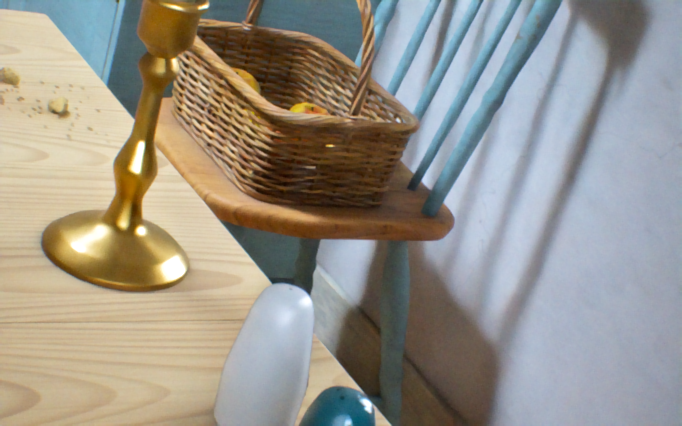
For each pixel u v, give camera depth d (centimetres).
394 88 206.6
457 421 209.2
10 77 104.3
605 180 185.3
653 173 177.7
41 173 91.4
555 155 194.1
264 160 175.7
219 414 69.0
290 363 67.3
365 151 180.7
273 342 66.8
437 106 218.4
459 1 214.2
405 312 195.5
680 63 174.2
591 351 186.5
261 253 242.8
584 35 189.6
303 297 67.4
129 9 209.0
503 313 202.7
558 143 193.6
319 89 206.0
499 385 202.9
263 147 174.9
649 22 179.1
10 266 78.8
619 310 182.2
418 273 221.4
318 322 243.7
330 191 182.6
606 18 186.0
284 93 209.0
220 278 84.7
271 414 67.9
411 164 224.0
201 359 75.2
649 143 178.5
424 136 221.2
